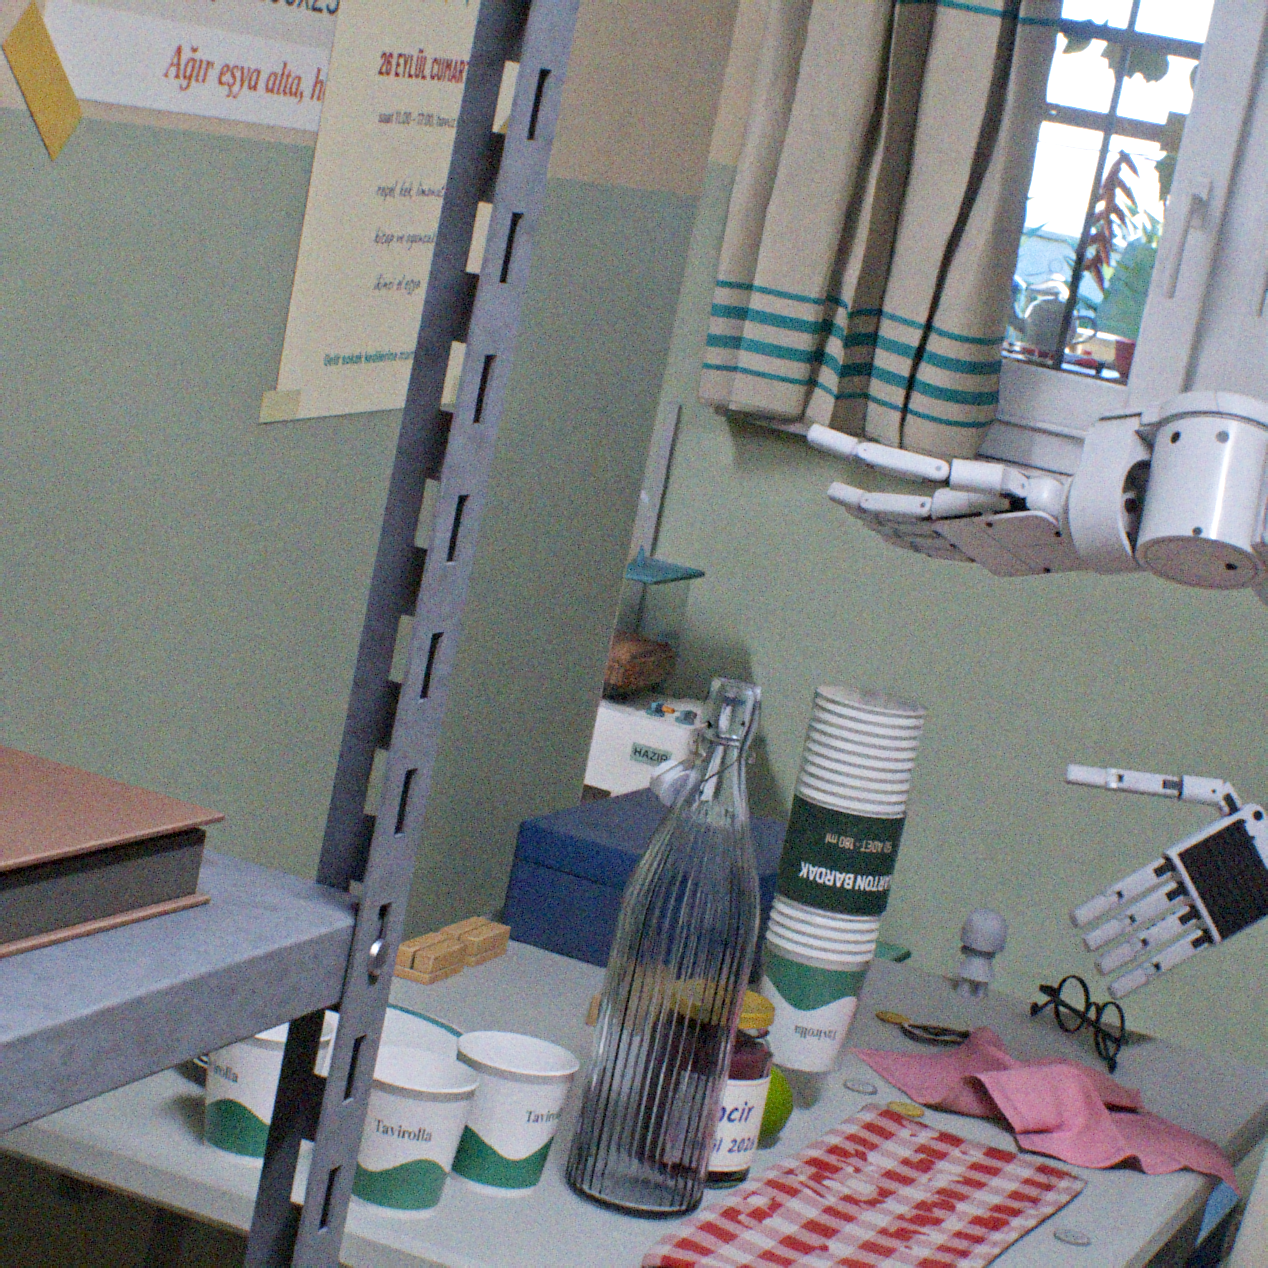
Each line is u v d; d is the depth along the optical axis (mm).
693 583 4634
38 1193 2104
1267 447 1961
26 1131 1930
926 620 4514
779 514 4580
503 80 2333
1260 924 4377
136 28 1877
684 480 4628
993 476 2004
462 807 2584
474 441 1180
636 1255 1894
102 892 1114
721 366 4485
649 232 2650
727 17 2692
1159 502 1959
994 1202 2094
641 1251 1902
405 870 1215
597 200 2539
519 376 2484
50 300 1864
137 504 2009
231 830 2229
